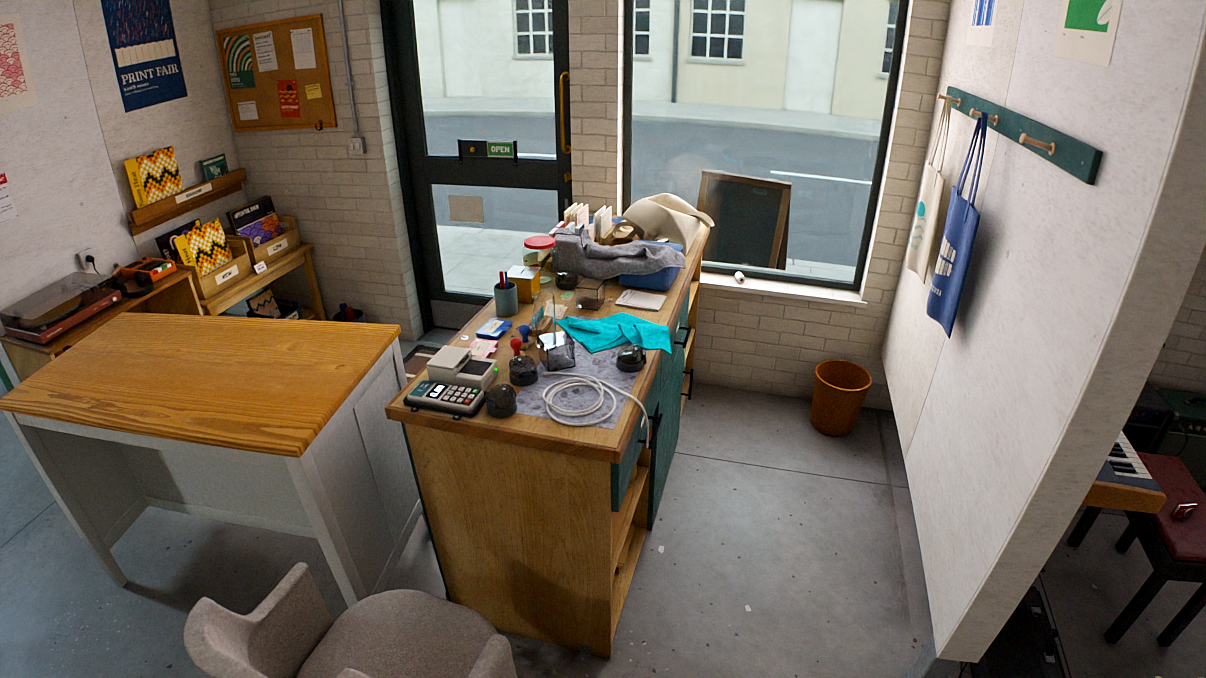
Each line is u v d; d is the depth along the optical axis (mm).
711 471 2594
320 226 3319
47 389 1495
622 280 2073
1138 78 813
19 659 1555
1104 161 938
